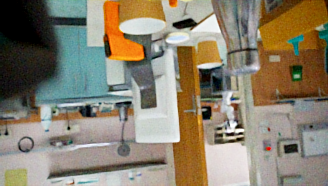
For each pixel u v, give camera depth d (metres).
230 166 6.348
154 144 3.242
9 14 0.052
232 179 6.327
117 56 0.682
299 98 3.613
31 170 2.870
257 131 3.624
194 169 2.427
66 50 2.592
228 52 0.357
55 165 2.936
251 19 0.342
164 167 3.031
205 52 1.064
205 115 6.098
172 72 0.879
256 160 3.559
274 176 3.621
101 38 0.996
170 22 0.885
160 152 3.252
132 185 3.126
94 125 3.085
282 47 0.730
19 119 2.882
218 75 5.460
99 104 2.665
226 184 6.275
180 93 2.752
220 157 6.305
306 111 3.863
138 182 3.148
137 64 0.895
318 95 3.936
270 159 3.632
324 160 3.857
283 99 3.546
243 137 6.227
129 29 0.617
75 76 2.552
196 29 0.959
